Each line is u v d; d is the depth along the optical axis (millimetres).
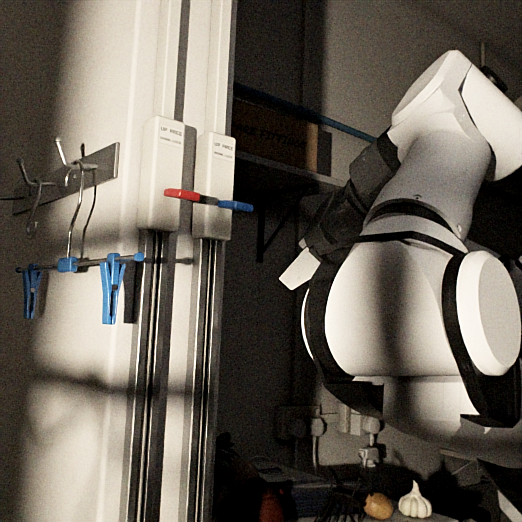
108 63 681
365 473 1577
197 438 623
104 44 697
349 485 1127
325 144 1868
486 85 533
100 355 601
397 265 374
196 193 576
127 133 620
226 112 705
